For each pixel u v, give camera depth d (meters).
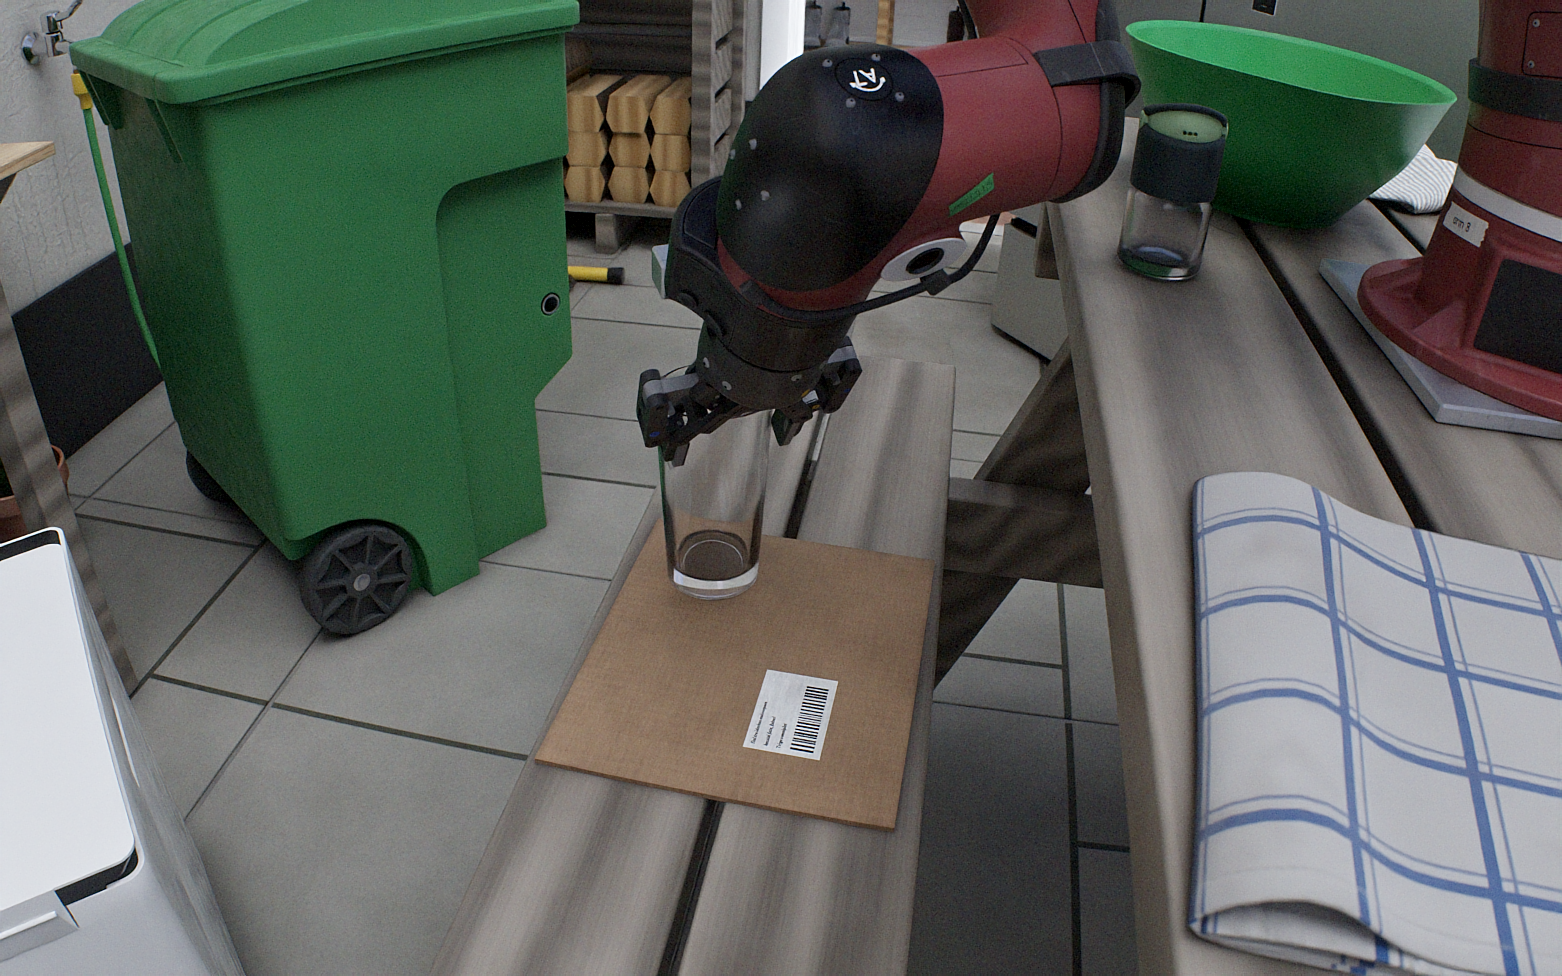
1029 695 1.364
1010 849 1.156
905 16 4.553
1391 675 0.323
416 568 1.499
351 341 1.238
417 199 1.223
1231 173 0.700
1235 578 0.352
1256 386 0.508
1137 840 0.308
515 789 0.658
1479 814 0.273
